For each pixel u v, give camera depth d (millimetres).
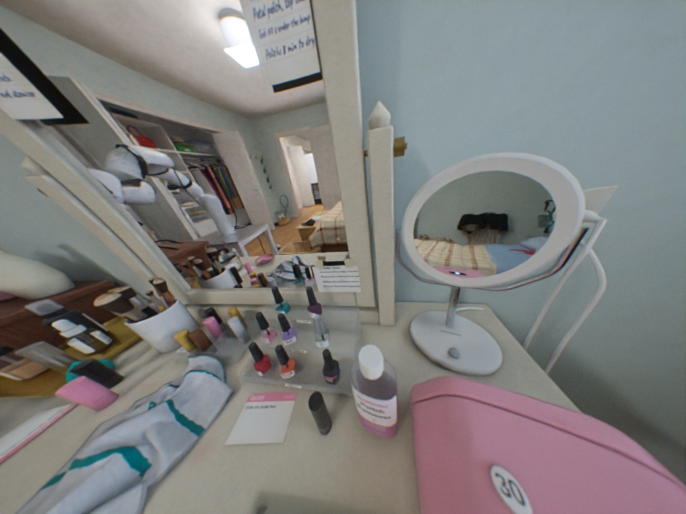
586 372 473
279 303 357
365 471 221
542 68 246
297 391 303
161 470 251
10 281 525
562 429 171
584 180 291
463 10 234
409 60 256
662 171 280
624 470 156
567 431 171
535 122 267
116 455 254
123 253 418
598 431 170
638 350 419
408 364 315
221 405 301
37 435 340
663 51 237
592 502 145
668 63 240
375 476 218
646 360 427
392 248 295
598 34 234
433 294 443
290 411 280
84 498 238
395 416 213
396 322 398
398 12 241
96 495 242
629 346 418
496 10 232
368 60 263
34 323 535
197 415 299
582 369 471
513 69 248
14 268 526
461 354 302
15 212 543
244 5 198
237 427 276
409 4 238
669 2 226
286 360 305
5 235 594
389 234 283
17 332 521
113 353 441
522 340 463
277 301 354
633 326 395
